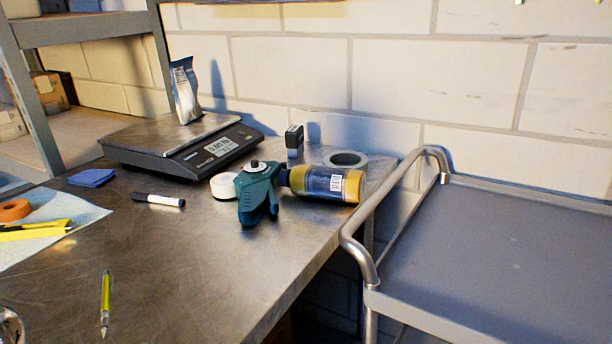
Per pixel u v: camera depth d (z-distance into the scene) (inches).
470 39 30.80
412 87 34.85
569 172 31.21
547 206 30.91
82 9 54.86
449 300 22.28
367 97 37.60
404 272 24.61
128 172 37.79
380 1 33.06
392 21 33.27
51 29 36.80
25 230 27.67
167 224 28.89
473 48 30.89
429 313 20.40
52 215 30.82
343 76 37.97
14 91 35.91
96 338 19.50
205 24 44.27
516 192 32.48
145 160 36.56
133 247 26.44
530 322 20.61
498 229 28.37
